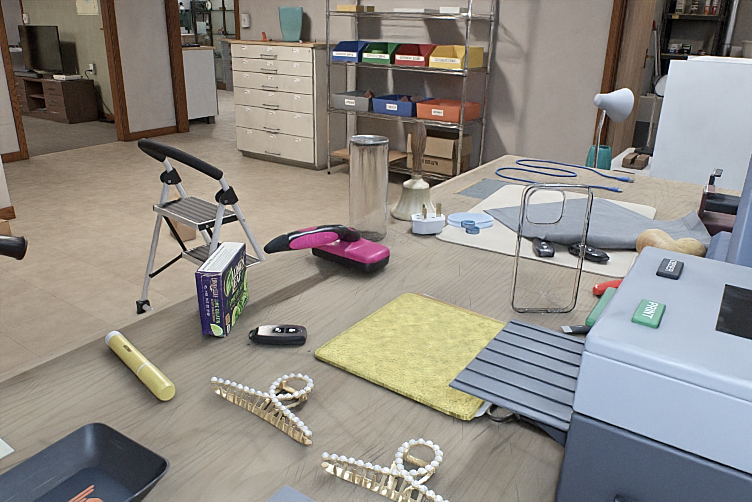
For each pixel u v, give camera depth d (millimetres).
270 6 5158
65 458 400
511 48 4062
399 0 4436
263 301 666
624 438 313
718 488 291
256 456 428
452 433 458
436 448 423
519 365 427
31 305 2520
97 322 2397
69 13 6930
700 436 288
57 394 491
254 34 5361
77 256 3051
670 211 1033
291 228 3540
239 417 470
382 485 395
